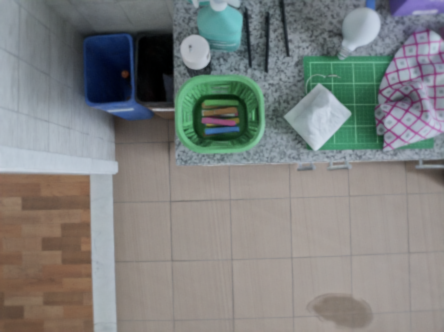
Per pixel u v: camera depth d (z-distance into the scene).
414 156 0.715
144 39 1.219
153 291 1.577
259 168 1.596
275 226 1.585
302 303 1.571
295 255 1.580
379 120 0.708
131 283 1.579
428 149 0.715
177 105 0.642
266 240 1.583
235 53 0.725
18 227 1.591
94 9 1.040
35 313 1.575
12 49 0.819
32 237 1.590
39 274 1.583
